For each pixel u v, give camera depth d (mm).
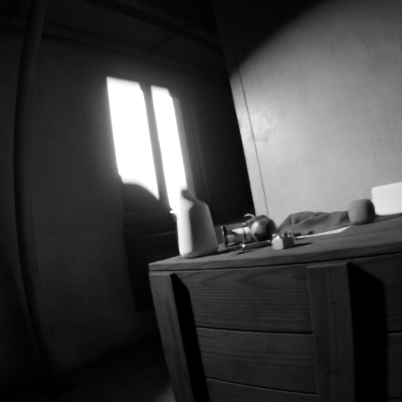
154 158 2522
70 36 2010
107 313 1907
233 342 702
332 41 1145
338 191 1188
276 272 629
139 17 2010
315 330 560
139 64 2479
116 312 1957
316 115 1223
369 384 504
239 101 1443
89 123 2050
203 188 2876
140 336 2054
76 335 1718
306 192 1273
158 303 822
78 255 1841
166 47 2581
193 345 779
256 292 660
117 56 2315
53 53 1895
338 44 1131
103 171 2079
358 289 524
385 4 985
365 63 1073
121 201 2220
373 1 1012
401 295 474
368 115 1090
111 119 2264
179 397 801
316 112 1221
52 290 1672
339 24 1116
